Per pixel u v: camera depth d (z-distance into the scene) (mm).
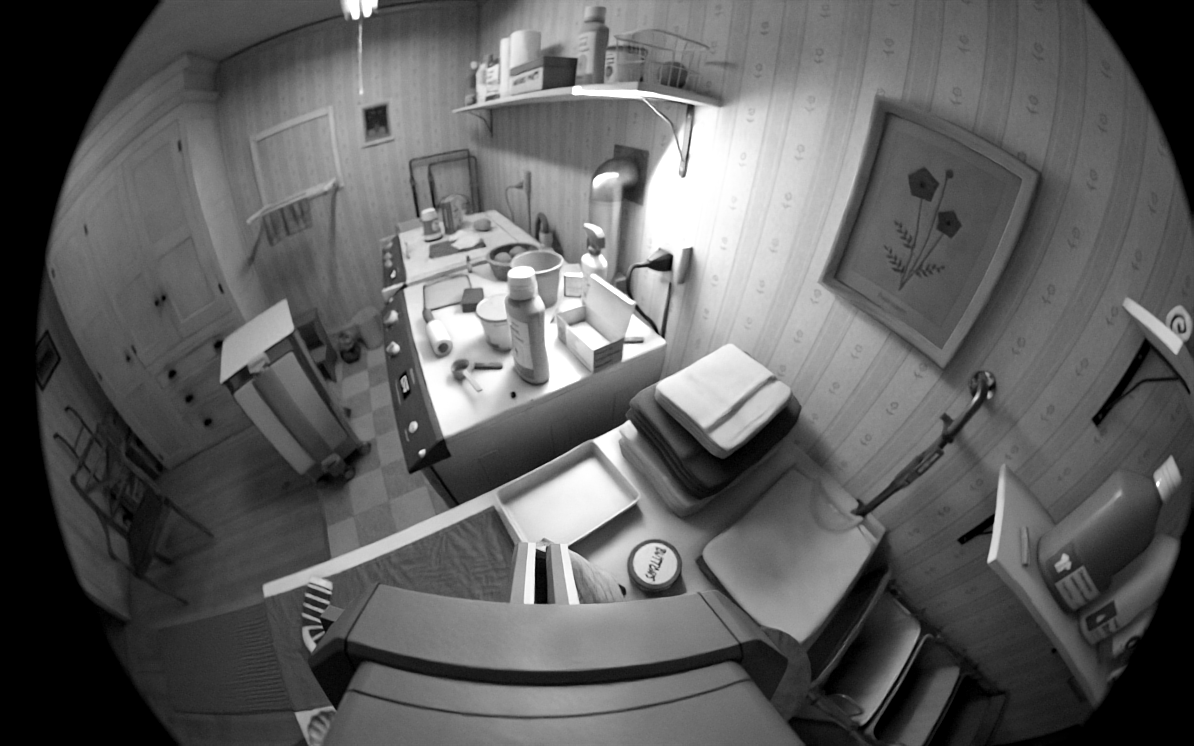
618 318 792
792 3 329
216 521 837
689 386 602
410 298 986
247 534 902
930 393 448
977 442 372
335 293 1878
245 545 852
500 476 802
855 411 603
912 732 236
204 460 1057
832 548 522
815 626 401
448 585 462
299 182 1276
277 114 892
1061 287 185
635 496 634
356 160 1476
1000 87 144
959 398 397
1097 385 139
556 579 95
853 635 419
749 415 564
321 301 1825
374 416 1706
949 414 419
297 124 1037
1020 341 274
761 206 628
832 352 614
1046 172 146
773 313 709
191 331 839
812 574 484
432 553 501
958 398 398
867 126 375
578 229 1277
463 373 718
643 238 983
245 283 1170
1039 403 252
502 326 767
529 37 805
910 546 524
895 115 318
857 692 412
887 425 543
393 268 1194
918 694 346
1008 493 273
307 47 742
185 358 846
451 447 639
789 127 494
